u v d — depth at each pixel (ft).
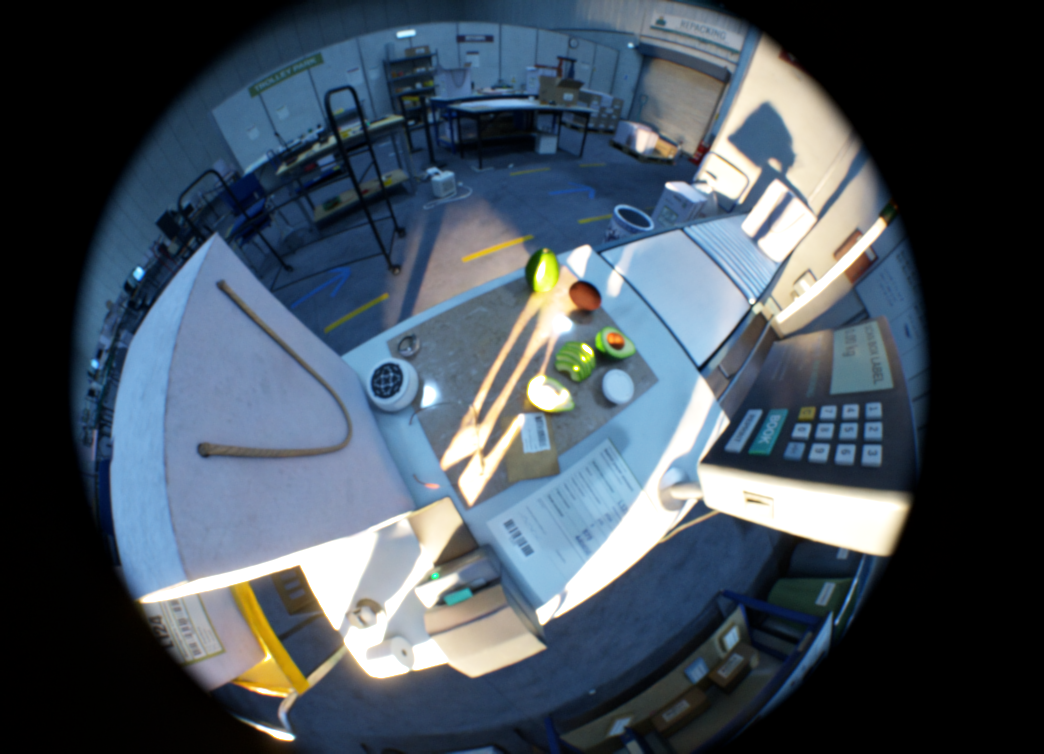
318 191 7.812
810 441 0.272
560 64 9.489
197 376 0.302
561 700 1.813
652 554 3.002
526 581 1.183
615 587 2.825
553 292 1.966
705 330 1.879
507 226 5.824
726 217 3.070
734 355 4.459
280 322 0.832
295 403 0.730
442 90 5.686
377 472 1.133
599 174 7.631
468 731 1.390
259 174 7.843
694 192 3.963
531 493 1.404
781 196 1.782
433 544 1.245
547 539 1.290
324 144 3.783
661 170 8.929
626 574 2.904
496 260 5.292
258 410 0.509
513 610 0.785
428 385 1.655
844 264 0.887
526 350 1.757
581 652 2.326
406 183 7.138
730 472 0.442
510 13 9.136
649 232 2.480
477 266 5.215
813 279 1.465
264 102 4.087
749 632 1.458
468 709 1.732
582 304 1.775
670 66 6.431
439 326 1.834
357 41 3.926
